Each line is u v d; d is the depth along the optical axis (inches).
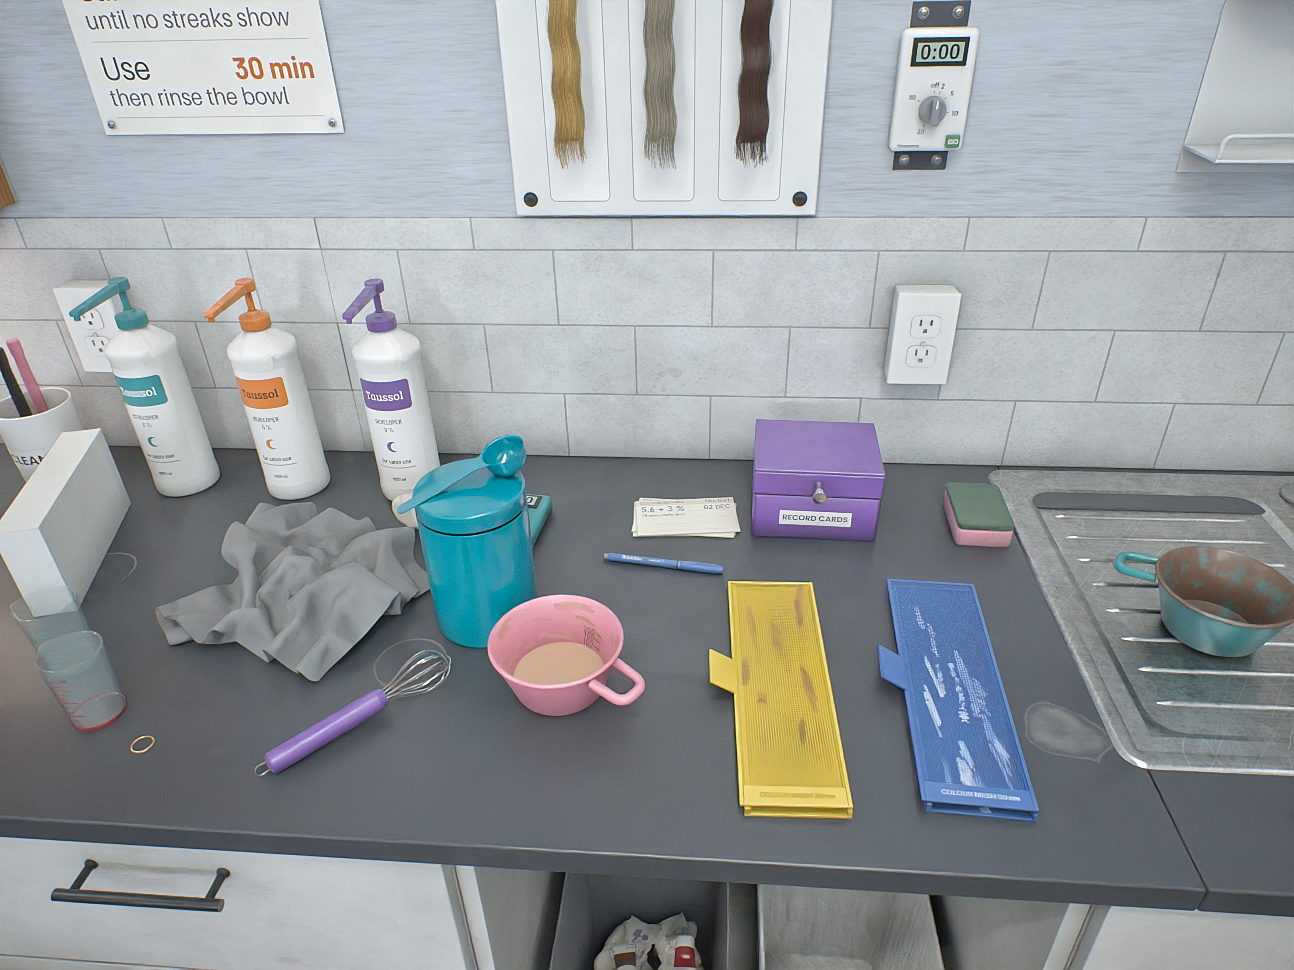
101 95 40.89
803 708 32.91
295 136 41.35
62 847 31.51
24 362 45.14
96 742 32.40
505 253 43.22
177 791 30.44
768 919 54.59
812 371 45.22
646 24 35.26
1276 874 26.85
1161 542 41.44
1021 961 33.91
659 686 34.12
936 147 38.36
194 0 38.39
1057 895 27.19
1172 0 35.55
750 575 39.82
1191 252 40.47
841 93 38.41
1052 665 34.57
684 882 53.68
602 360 45.87
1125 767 30.35
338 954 33.86
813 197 40.22
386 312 41.80
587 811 29.36
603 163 40.19
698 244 42.18
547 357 46.04
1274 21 35.55
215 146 41.91
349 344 46.60
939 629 36.49
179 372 44.16
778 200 40.42
